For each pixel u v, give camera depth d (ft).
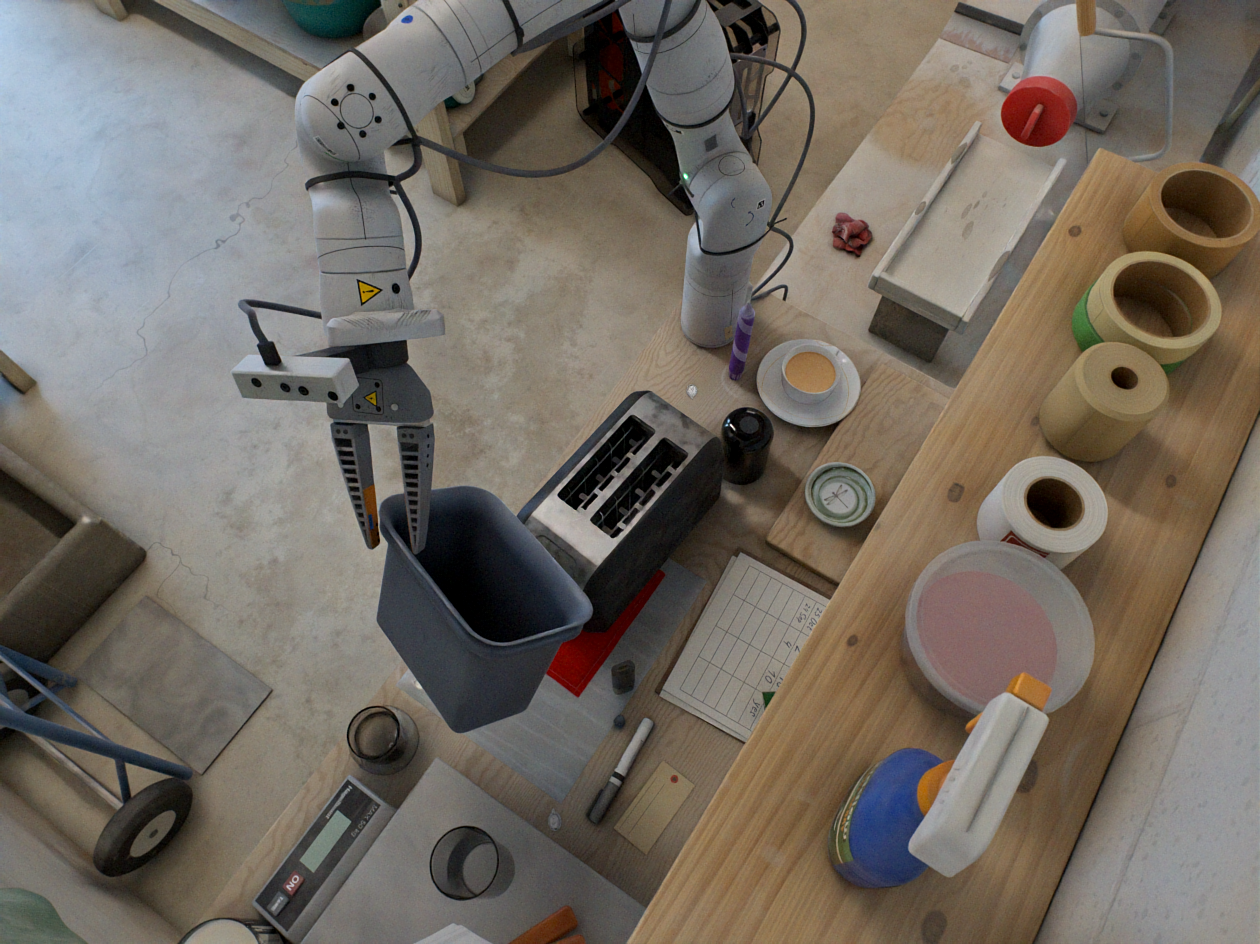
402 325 2.363
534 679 2.815
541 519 3.570
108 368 7.605
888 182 5.709
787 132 8.747
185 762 6.277
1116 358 2.285
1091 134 5.886
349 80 2.228
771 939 1.954
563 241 8.184
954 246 4.874
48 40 9.231
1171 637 2.203
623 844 3.622
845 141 8.701
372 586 6.815
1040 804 2.072
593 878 3.374
